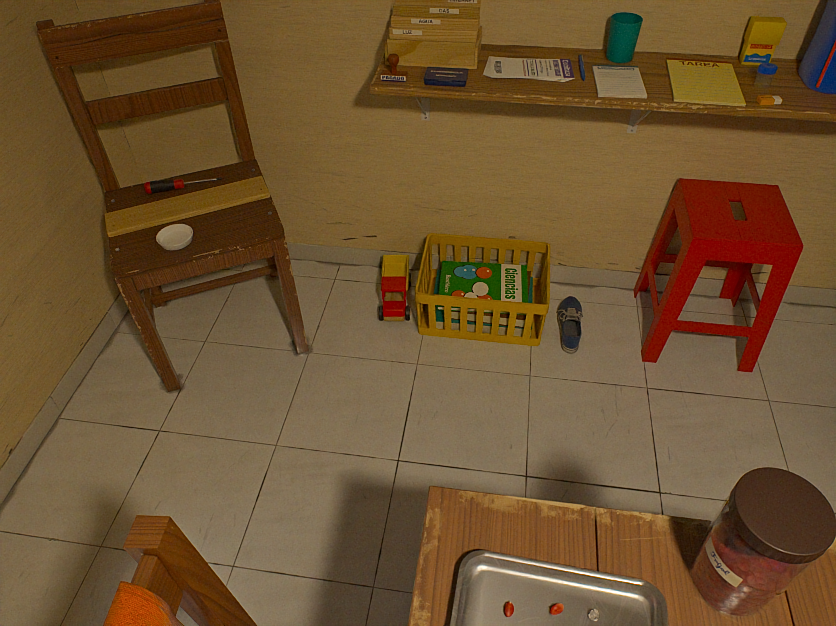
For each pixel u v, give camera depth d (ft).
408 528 5.057
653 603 2.222
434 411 5.842
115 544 5.001
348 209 6.775
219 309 6.814
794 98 4.589
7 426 5.276
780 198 5.561
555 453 5.512
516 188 6.282
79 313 6.067
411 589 4.723
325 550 4.942
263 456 5.539
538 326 6.532
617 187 6.105
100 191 6.207
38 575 4.836
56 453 5.592
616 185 6.091
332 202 6.741
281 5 5.359
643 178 5.996
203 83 5.505
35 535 5.062
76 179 5.841
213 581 2.244
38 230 5.420
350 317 6.698
